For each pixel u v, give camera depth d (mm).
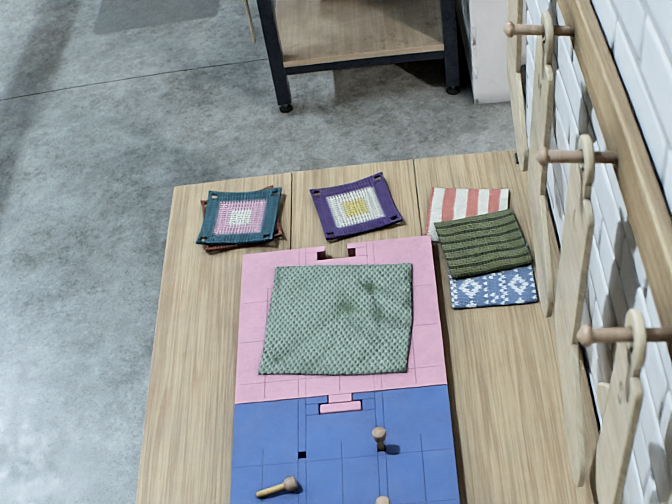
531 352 1372
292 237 1561
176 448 1343
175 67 3196
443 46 2797
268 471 1280
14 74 3312
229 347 1439
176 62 3213
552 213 1556
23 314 2586
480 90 2855
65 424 2346
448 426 1290
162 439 1355
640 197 848
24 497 2232
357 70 3061
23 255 2727
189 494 1296
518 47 1304
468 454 1285
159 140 2963
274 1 3377
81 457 2282
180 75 3163
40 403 2394
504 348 1381
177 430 1361
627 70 918
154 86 3143
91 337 2505
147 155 2925
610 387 892
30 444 2322
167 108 3059
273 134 2911
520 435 1293
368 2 2975
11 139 3074
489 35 2706
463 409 1328
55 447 2308
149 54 3266
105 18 3458
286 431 1314
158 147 2942
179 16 3395
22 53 3392
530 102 1653
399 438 1287
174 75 3167
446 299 1447
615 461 889
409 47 2801
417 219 1554
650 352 962
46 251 2724
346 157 2808
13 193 2902
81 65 3283
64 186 2888
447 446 1272
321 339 1397
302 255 1506
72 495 2221
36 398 2405
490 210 1541
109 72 3231
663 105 798
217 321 1472
